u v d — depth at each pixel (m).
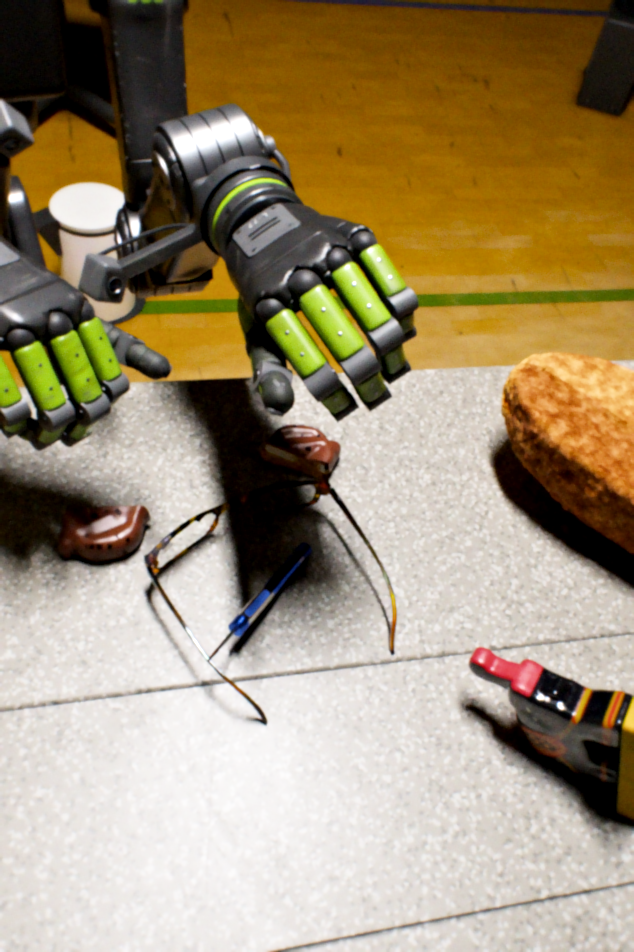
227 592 0.537
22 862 0.426
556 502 0.620
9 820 0.437
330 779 0.471
